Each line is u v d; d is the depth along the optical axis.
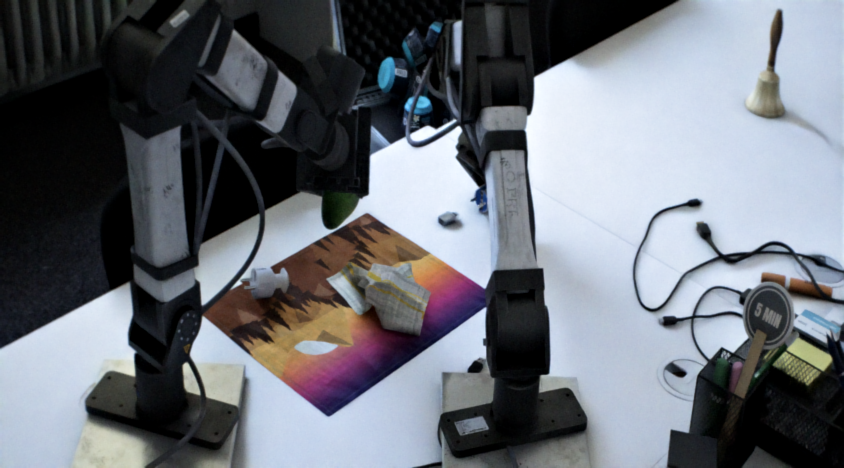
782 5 2.922
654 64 2.627
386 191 2.148
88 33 3.815
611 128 2.400
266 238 2.011
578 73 2.566
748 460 1.674
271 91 1.588
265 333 1.825
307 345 1.812
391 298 1.867
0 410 1.657
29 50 3.733
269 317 1.854
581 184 2.234
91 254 3.393
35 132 3.849
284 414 1.698
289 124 1.627
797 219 2.205
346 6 3.718
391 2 3.813
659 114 2.460
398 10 3.822
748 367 1.634
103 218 1.901
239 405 1.686
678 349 1.880
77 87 4.005
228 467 1.589
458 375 1.762
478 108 1.683
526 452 1.654
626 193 2.223
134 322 1.608
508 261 1.629
